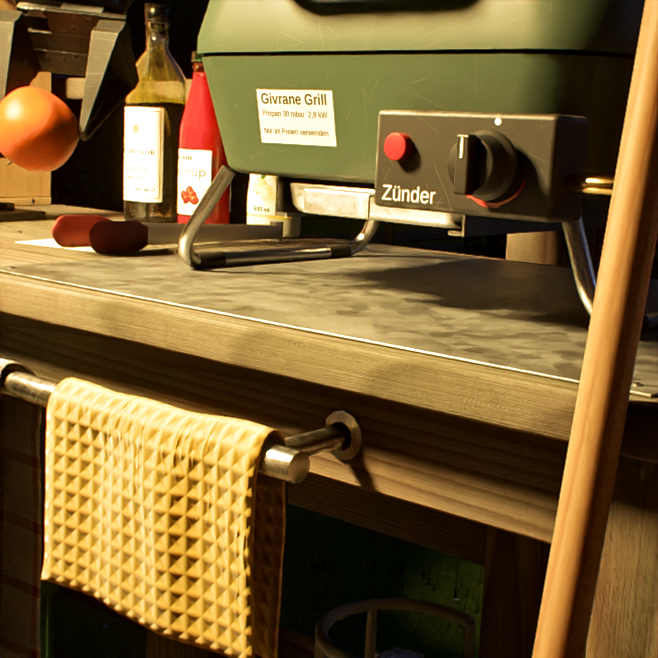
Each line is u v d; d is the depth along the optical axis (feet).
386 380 2.182
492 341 2.336
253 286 2.981
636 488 1.978
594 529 1.818
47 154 3.335
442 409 2.105
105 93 3.504
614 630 2.032
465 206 2.414
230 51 2.927
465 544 4.630
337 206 2.706
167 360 2.770
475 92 2.500
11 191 5.333
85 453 2.542
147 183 4.651
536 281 3.345
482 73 2.475
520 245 4.074
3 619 3.001
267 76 2.879
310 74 2.787
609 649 2.041
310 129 2.835
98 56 3.399
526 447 2.143
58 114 3.340
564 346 2.316
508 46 2.408
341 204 2.698
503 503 2.188
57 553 2.627
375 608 3.714
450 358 2.163
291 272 3.303
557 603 1.826
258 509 2.336
